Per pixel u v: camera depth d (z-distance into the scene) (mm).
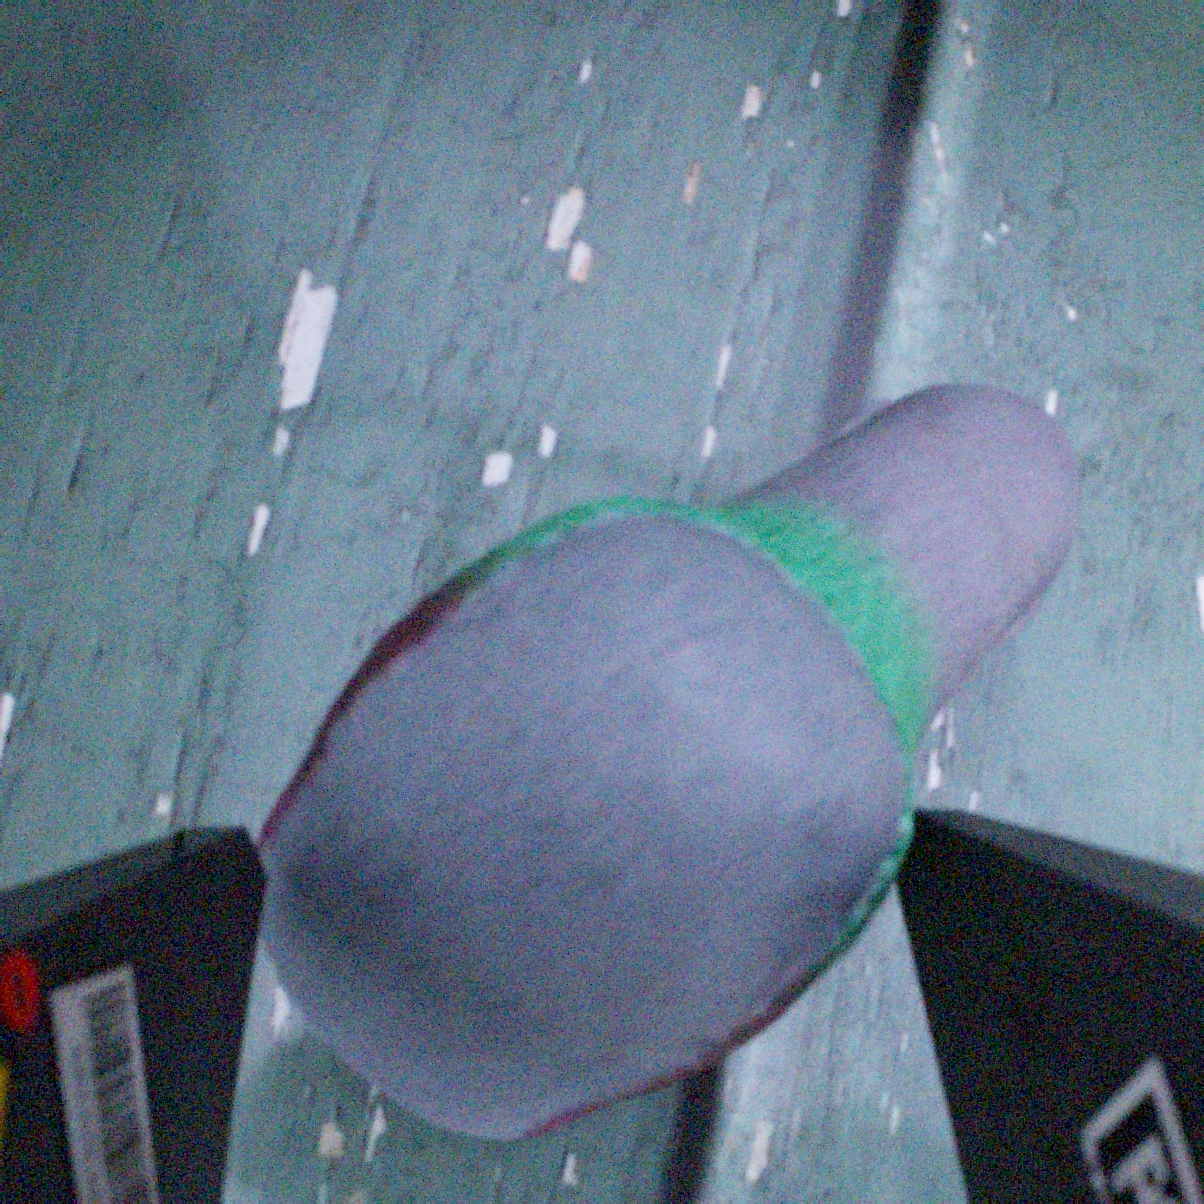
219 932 107
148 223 145
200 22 142
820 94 161
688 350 162
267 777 157
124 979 82
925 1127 182
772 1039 175
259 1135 162
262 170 147
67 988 73
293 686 156
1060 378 173
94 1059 76
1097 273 173
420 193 152
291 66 146
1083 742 180
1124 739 182
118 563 150
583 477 161
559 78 153
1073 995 84
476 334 156
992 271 169
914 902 124
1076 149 170
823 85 161
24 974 66
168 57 142
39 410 145
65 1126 71
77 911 75
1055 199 170
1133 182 172
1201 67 172
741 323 163
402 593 158
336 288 151
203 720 155
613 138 156
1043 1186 91
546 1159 170
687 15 156
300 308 151
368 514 156
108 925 80
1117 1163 77
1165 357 176
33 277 143
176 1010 94
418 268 153
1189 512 180
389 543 157
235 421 151
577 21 153
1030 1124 94
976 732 176
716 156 159
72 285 144
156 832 155
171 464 150
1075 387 174
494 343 156
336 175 149
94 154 142
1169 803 184
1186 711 183
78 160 141
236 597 154
